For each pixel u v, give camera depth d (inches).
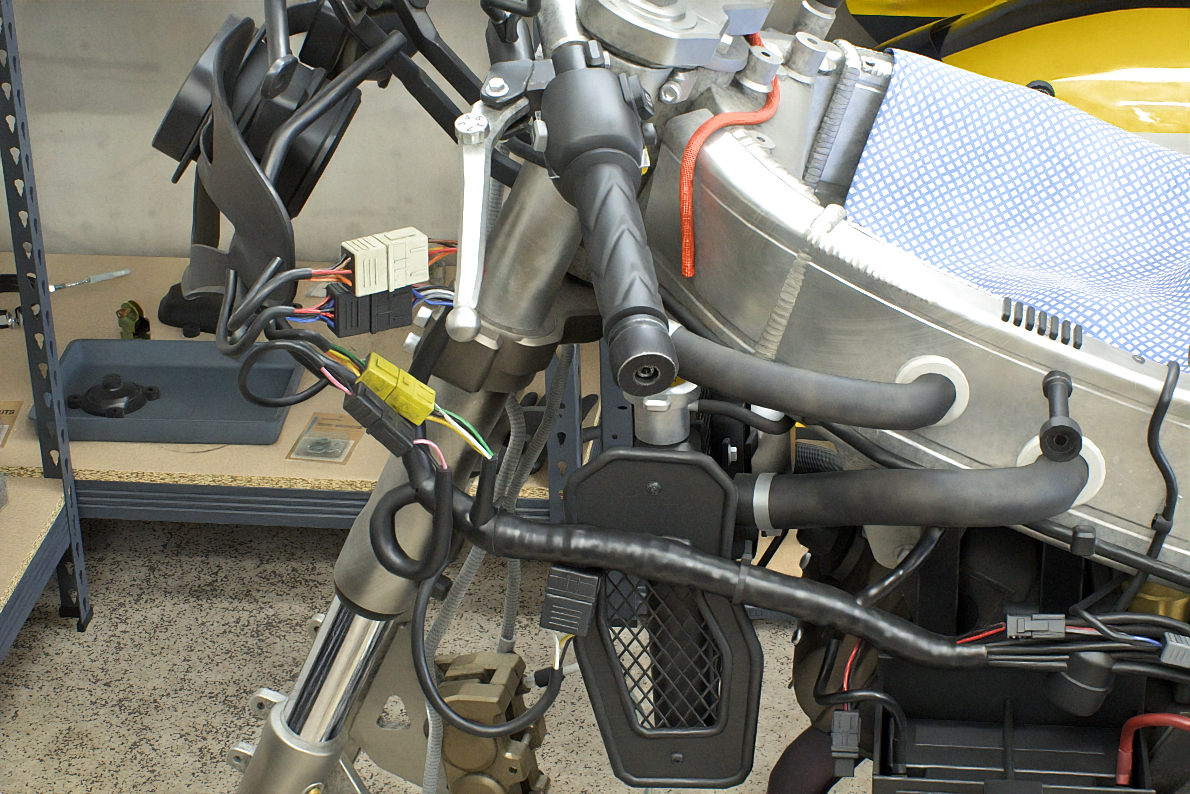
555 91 59.05
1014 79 115.57
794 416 63.79
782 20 136.83
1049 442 58.71
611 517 63.67
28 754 118.26
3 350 136.72
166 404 130.76
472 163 58.67
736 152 63.12
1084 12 116.85
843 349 62.29
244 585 130.39
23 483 124.45
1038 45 115.99
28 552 118.98
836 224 61.88
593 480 63.27
